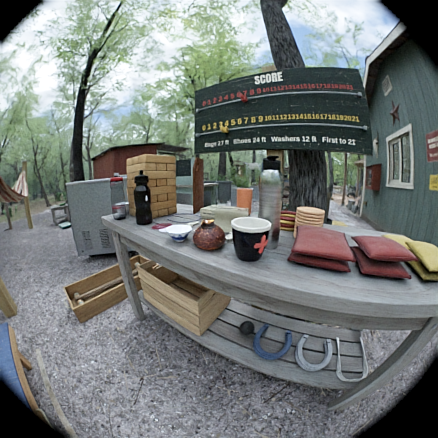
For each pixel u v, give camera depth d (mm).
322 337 530
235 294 392
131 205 782
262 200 411
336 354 403
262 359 490
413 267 171
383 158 2086
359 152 476
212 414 320
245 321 669
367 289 192
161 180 745
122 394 351
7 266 898
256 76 653
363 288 198
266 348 546
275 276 293
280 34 601
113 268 1303
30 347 315
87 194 1420
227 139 835
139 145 3463
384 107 1558
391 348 309
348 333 484
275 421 240
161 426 230
